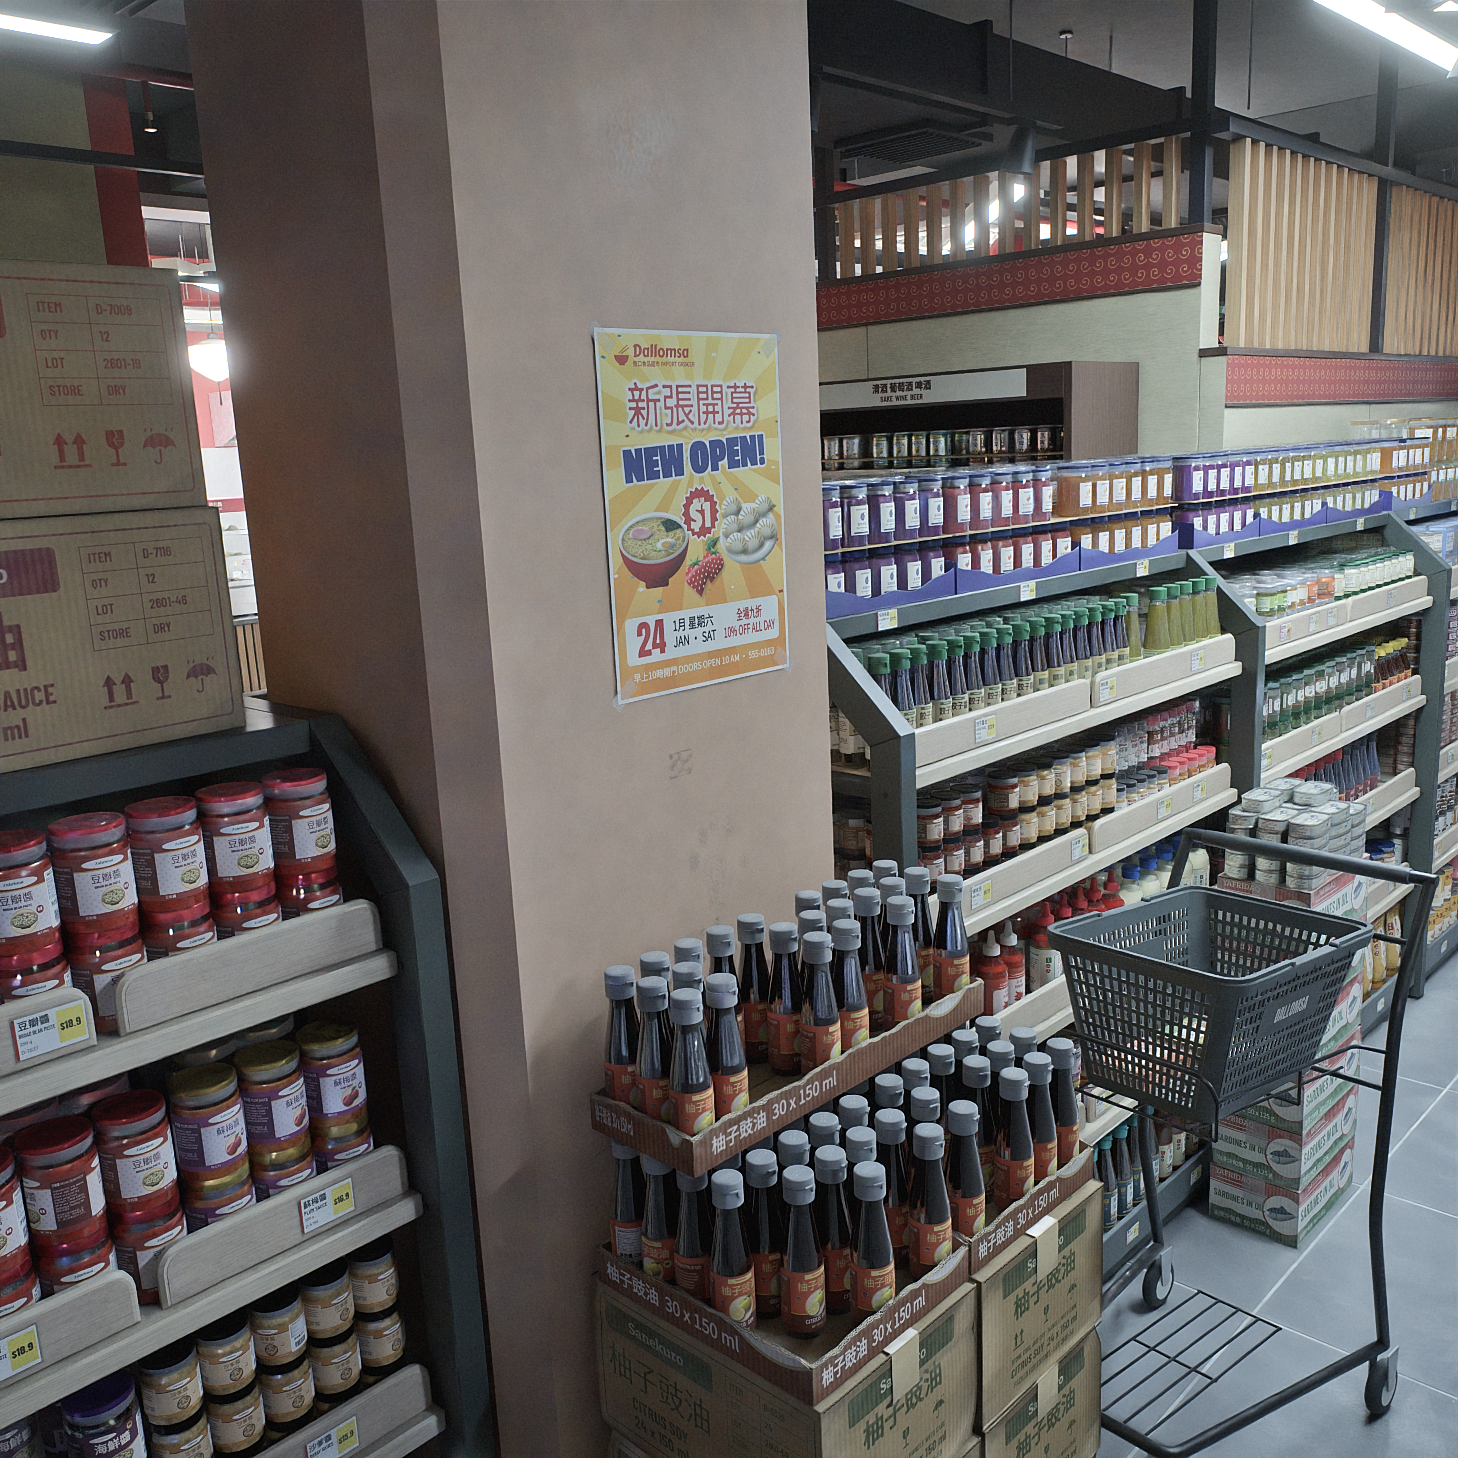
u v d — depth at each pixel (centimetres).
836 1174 146.3
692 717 164.9
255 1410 143.0
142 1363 135.6
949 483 236.8
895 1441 146.0
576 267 144.3
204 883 133.0
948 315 452.2
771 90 162.4
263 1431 144.7
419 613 141.1
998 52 384.3
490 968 149.5
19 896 119.8
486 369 137.5
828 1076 158.5
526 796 147.6
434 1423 156.5
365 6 128.6
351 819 147.0
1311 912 235.6
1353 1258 287.2
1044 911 258.7
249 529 163.3
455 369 135.8
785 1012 162.4
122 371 134.5
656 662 159.2
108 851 125.0
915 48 357.3
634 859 160.5
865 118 373.9
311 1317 148.6
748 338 164.2
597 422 148.8
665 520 157.7
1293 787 291.0
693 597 162.4
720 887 172.1
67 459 131.8
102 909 125.3
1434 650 390.2
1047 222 697.8
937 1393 151.3
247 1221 137.6
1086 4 483.4
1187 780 287.7
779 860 179.9
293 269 145.7
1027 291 430.9
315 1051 144.8
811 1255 143.6
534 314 141.0
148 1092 135.0
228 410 964.5
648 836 161.7
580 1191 160.3
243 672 772.7
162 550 138.8
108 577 135.0
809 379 173.3
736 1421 145.2
